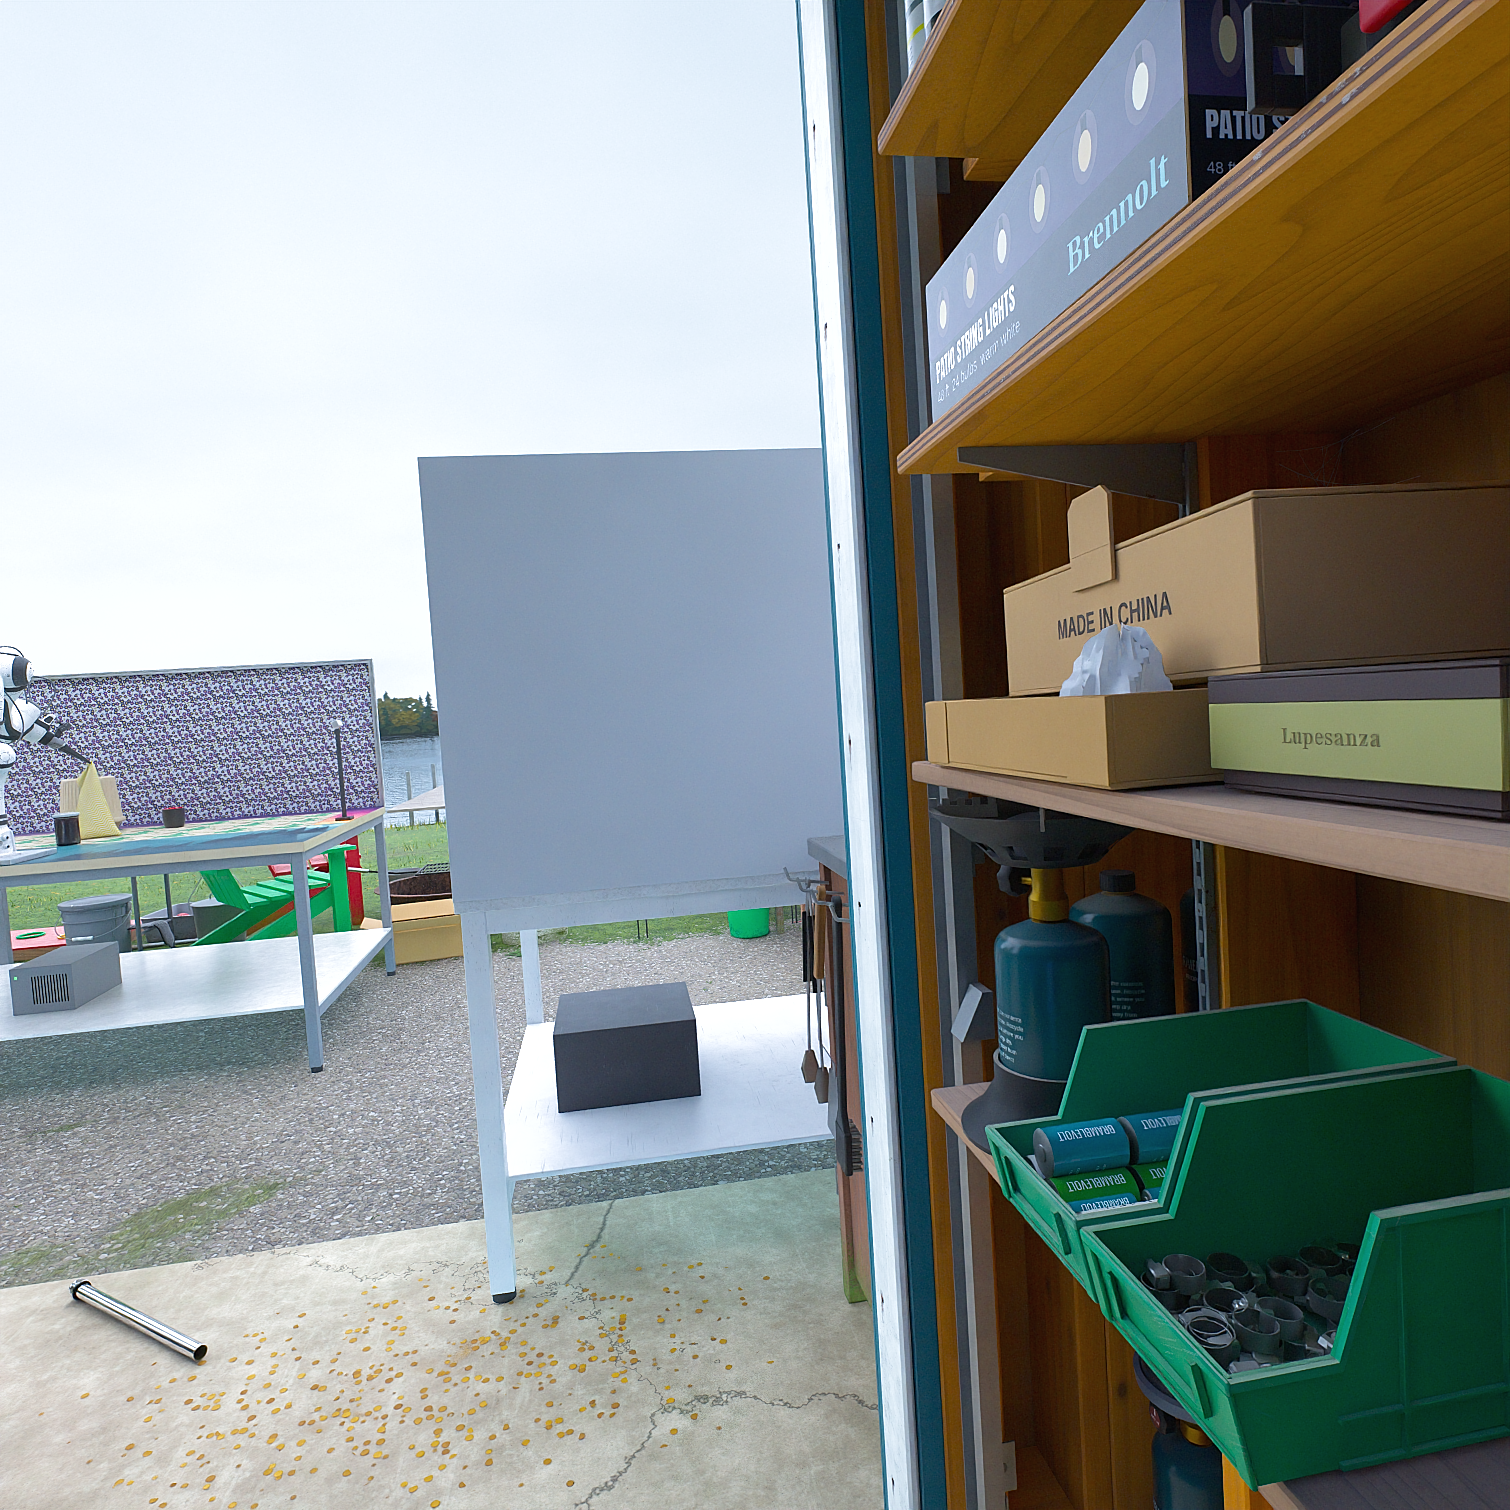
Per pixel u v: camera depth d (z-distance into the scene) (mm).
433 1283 2008
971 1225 1028
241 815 4422
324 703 4464
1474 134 387
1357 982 901
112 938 4905
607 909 1925
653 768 1912
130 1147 2781
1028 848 786
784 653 1943
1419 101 362
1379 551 531
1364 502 529
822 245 1120
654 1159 2008
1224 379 690
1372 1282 465
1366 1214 616
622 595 1889
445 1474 1495
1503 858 327
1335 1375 464
